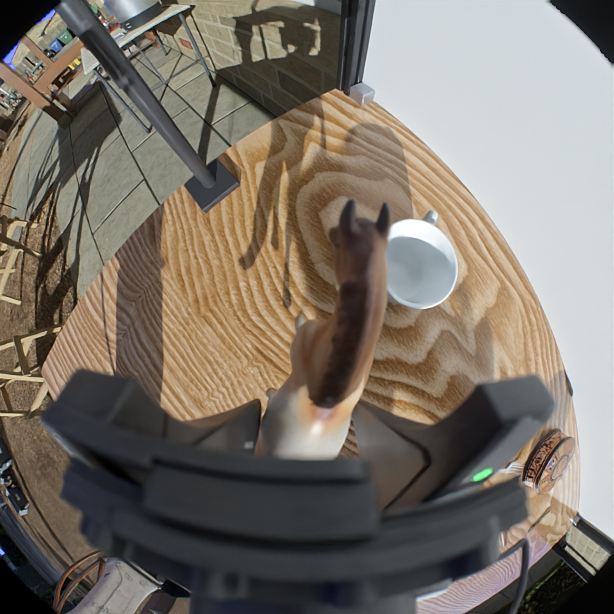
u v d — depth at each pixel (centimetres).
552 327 29.0
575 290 20.8
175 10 43.1
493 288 30.3
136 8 28.7
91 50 5.0
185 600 102.6
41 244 117.1
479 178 27.1
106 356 31.9
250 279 31.5
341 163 31.6
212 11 44.8
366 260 8.0
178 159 113.4
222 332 31.4
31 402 113.8
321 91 67.6
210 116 113.9
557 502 26.9
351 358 9.0
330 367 10.0
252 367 31.1
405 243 27.6
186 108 115.3
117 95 74.6
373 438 10.1
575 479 26.9
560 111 8.7
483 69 12.9
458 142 25.5
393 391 30.4
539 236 23.2
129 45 127.5
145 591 11.0
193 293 31.7
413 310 30.6
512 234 28.1
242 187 32.0
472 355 30.1
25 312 116.8
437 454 5.1
